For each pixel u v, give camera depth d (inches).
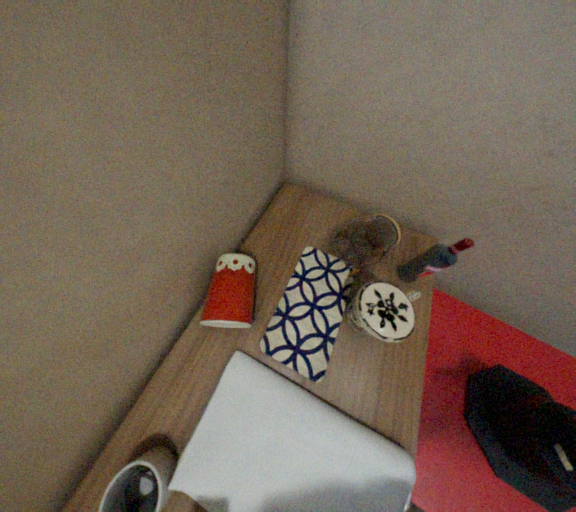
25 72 3.90
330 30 10.54
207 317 11.23
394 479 9.78
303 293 14.93
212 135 9.21
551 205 12.34
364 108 12.76
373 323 10.15
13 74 3.79
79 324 7.05
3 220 4.42
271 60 10.99
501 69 8.98
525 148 10.76
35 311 5.68
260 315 14.23
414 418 11.51
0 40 3.53
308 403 11.18
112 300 7.90
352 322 12.53
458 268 20.68
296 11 10.55
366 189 17.91
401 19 9.14
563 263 15.01
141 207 7.39
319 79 12.61
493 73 9.18
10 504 7.46
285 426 11.01
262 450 10.59
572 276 15.53
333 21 10.22
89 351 7.89
